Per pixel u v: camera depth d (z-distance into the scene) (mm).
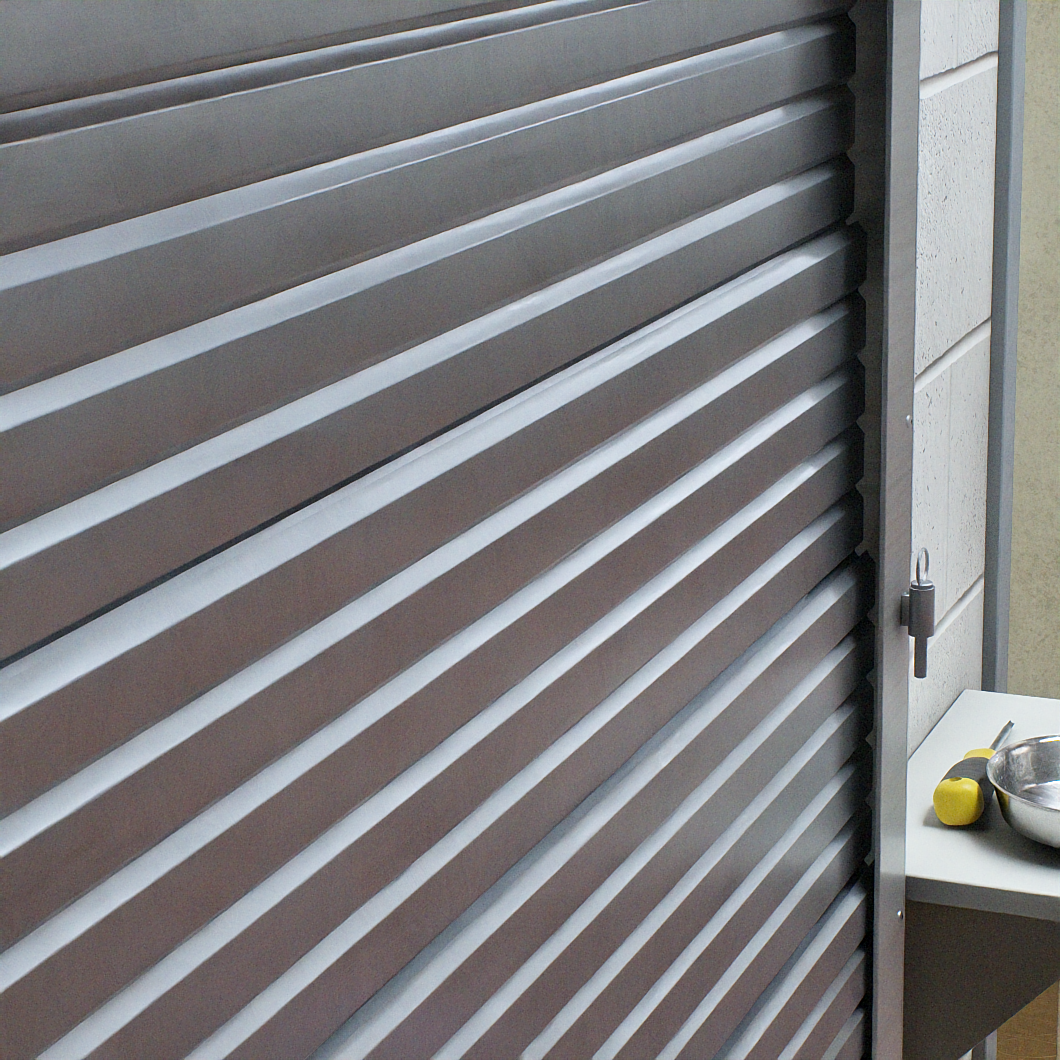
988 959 1787
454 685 1043
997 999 1792
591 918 1189
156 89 822
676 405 1270
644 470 1223
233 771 881
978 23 1866
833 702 1527
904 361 1543
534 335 1108
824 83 1458
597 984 1209
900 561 1575
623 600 1221
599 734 1199
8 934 764
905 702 1616
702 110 1277
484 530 1067
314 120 911
